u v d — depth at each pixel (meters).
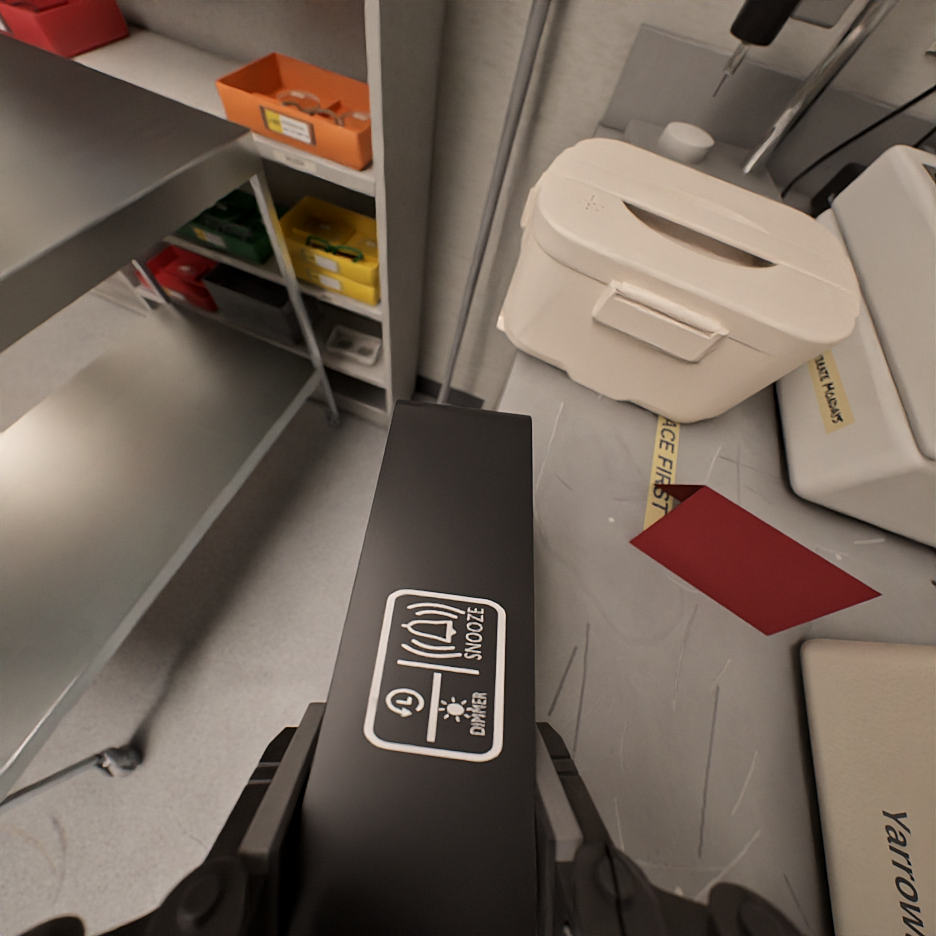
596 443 0.264
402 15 0.410
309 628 0.952
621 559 0.225
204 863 0.053
